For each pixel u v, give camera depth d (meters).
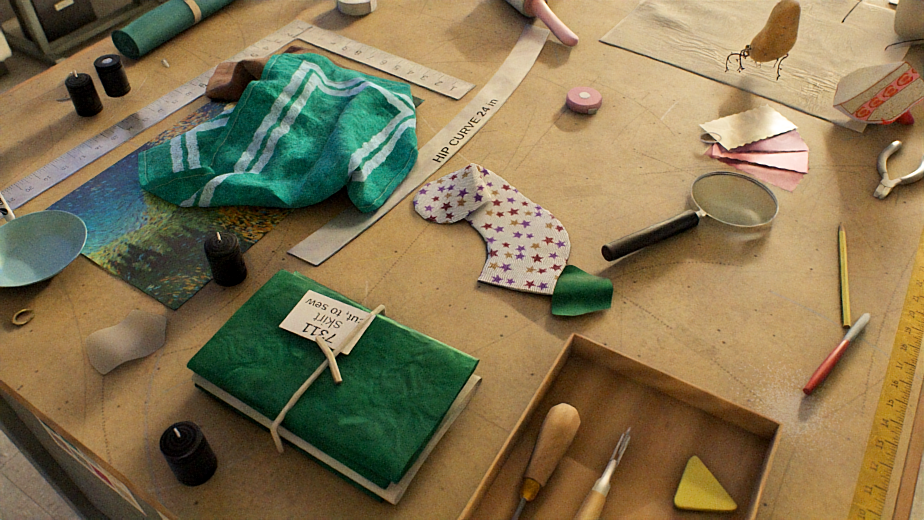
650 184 0.876
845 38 1.130
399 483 0.576
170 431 0.580
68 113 0.985
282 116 0.924
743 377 0.677
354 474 0.585
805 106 0.994
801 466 0.611
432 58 1.083
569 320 0.726
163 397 0.661
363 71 1.058
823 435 0.632
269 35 1.130
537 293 0.745
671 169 0.896
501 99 1.002
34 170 0.897
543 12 1.130
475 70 1.059
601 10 1.192
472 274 0.771
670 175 0.888
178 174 0.842
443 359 0.638
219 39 1.126
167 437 0.576
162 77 1.049
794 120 0.971
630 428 0.615
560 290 0.744
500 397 0.662
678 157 0.913
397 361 0.637
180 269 0.774
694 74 1.052
